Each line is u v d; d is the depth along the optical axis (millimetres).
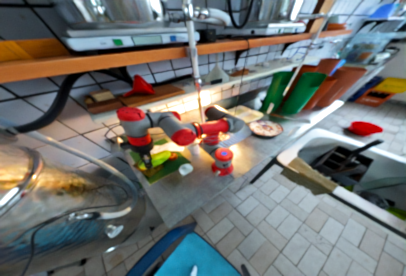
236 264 936
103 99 504
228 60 838
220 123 392
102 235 538
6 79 237
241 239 1045
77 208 425
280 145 853
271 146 848
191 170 709
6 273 320
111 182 674
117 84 577
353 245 998
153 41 328
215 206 1243
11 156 323
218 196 1316
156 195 620
